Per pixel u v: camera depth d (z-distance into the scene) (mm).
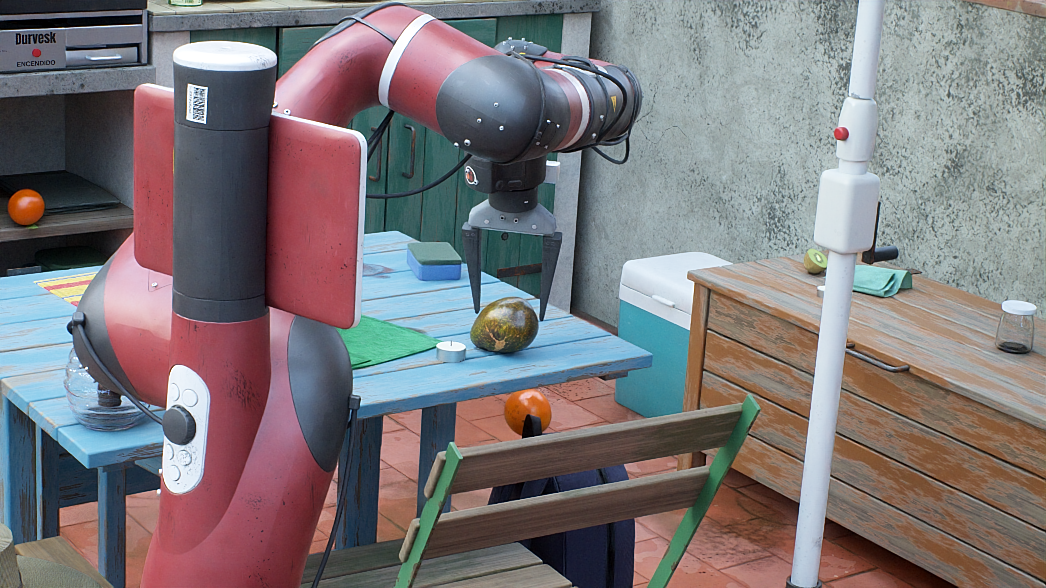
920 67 4016
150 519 3671
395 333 2538
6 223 4190
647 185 4826
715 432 2136
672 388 4273
